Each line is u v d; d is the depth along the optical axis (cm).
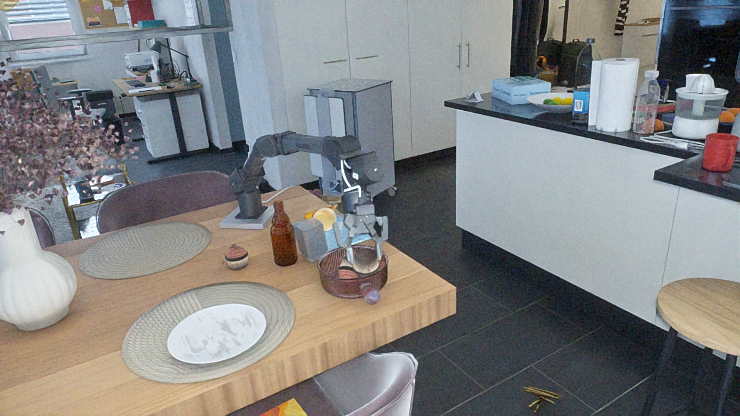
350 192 125.0
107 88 725.6
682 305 133.2
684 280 144.0
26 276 113.1
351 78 381.6
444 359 214.8
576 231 226.1
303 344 108.4
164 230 167.7
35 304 113.6
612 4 616.7
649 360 206.8
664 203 188.0
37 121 104.8
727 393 126.0
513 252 264.7
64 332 117.7
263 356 104.9
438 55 432.3
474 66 456.5
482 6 441.3
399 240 321.2
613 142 190.8
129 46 724.4
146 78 548.7
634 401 187.2
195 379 99.6
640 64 635.9
